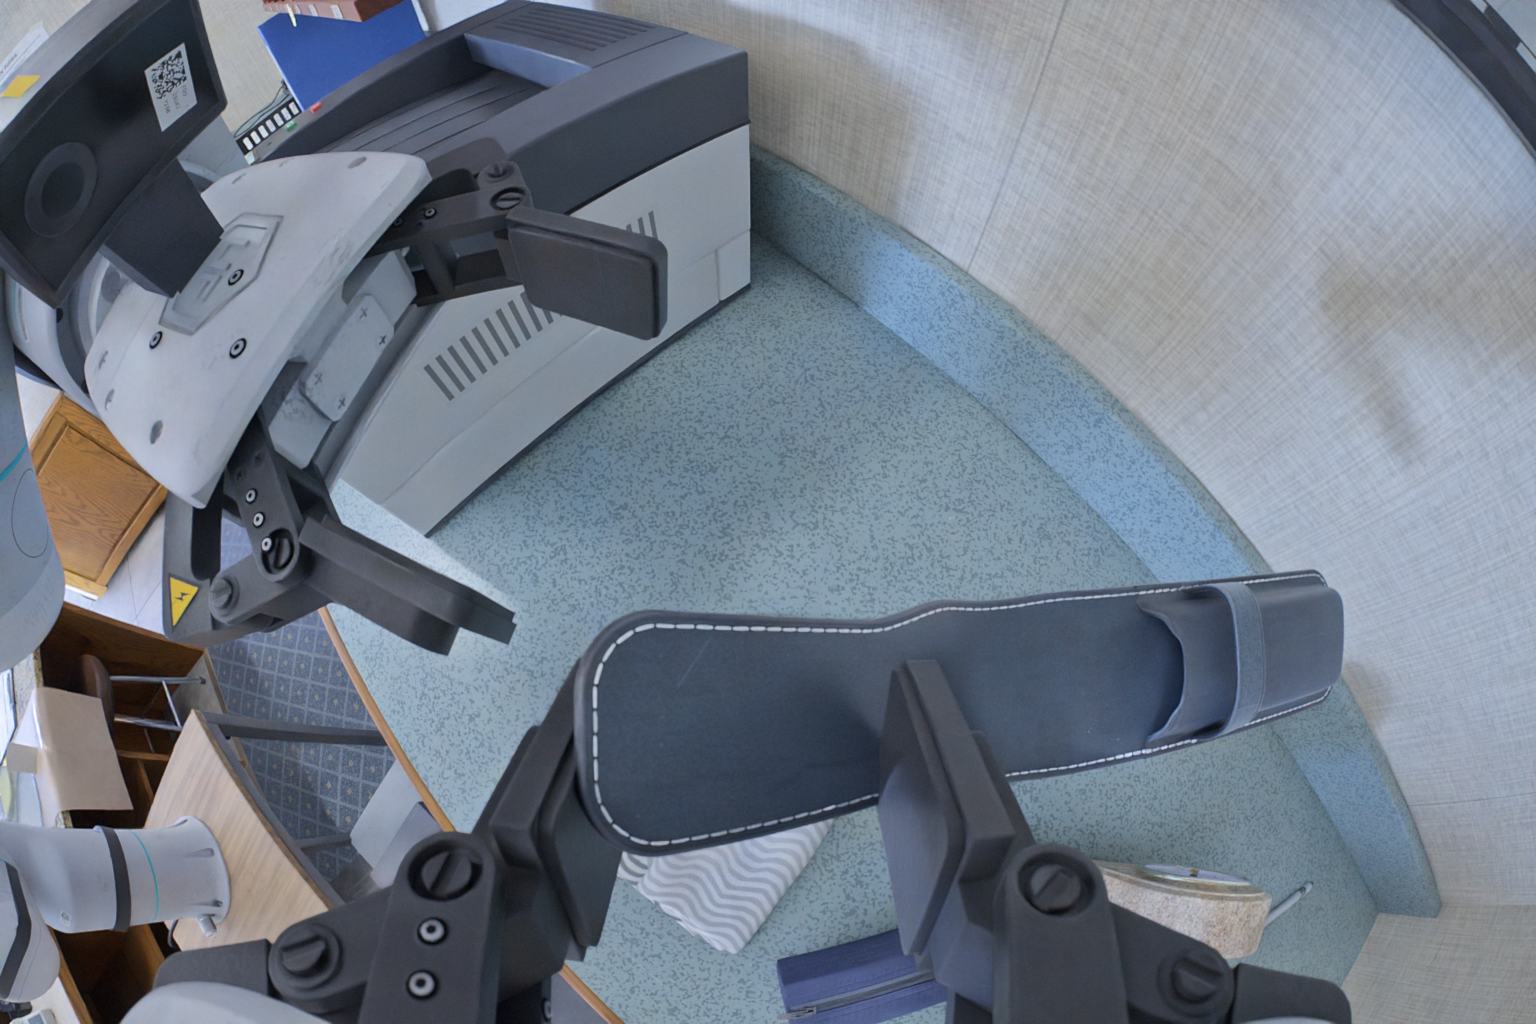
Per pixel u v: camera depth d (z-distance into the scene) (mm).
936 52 259
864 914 332
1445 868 162
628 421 465
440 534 435
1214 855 319
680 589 415
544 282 125
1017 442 451
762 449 453
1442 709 172
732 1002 311
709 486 443
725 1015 307
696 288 450
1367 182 106
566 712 74
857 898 336
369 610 89
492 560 426
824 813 84
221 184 97
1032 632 126
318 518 108
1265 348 223
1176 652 124
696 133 313
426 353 300
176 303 82
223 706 1242
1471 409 106
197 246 82
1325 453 219
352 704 1261
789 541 426
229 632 89
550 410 434
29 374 104
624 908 337
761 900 322
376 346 119
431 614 92
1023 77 231
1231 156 167
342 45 575
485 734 380
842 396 468
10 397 87
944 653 112
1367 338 155
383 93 334
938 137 315
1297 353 204
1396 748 226
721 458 451
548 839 56
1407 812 214
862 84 322
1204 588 117
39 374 111
